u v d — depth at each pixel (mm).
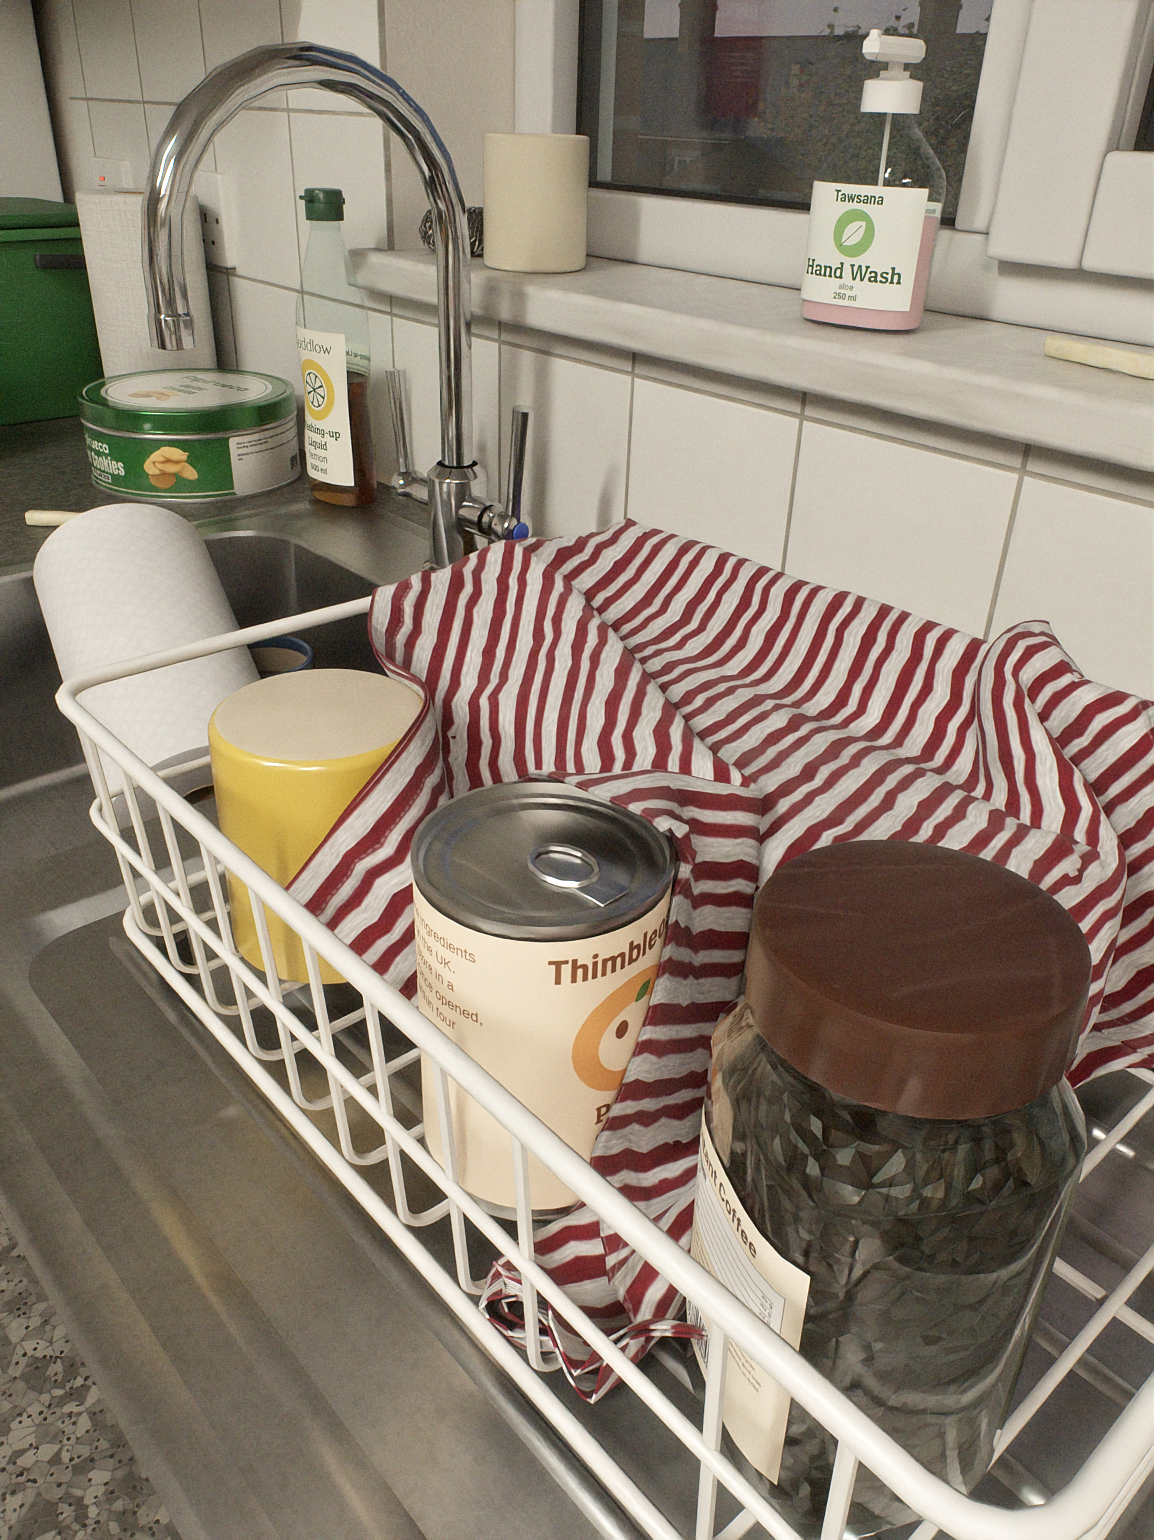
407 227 984
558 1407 299
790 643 529
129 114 1249
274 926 429
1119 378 594
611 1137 329
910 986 215
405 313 990
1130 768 435
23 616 859
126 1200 374
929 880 246
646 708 444
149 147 1238
